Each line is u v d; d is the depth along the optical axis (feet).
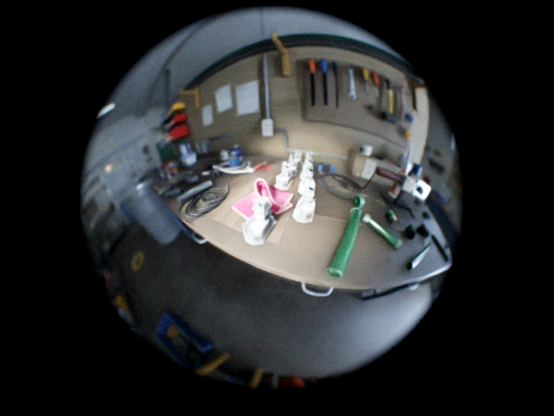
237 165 2.054
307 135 1.940
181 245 3.395
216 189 1.316
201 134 2.870
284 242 0.722
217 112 2.211
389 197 1.018
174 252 3.051
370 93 0.765
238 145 2.453
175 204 1.141
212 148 3.085
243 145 2.644
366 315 0.990
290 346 0.873
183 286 2.043
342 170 1.767
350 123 1.374
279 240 0.730
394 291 0.652
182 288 1.971
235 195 1.210
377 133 1.185
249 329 1.346
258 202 0.683
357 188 1.207
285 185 1.247
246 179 1.529
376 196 1.065
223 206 1.058
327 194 1.158
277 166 1.895
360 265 0.480
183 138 3.298
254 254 0.655
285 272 0.546
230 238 0.759
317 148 2.024
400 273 0.276
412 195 0.981
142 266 1.898
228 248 0.688
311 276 0.505
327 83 1.053
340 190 1.215
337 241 0.674
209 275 2.603
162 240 3.108
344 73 0.747
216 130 2.604
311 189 0.838
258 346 0.897
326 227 0.793
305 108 1.562
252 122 2.163
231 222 0.879
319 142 1.929
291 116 1.805
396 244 0.443
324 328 1.169
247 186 1.361
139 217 2.079
